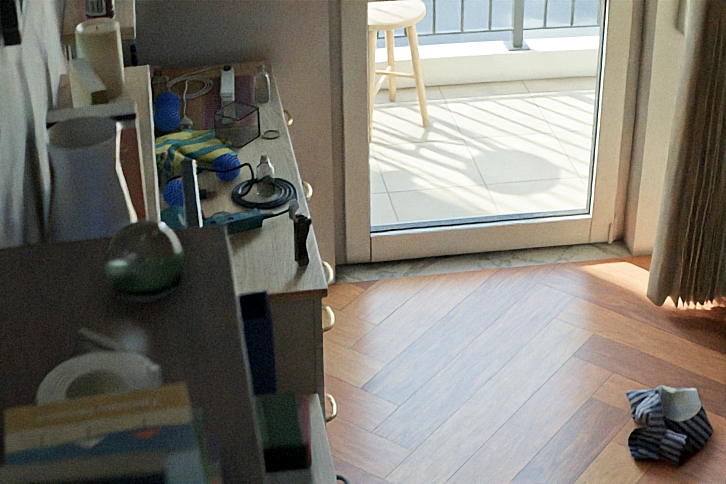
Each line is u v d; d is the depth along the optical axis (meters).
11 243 1.436
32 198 1.689
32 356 1.139
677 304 4.004
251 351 1.288
